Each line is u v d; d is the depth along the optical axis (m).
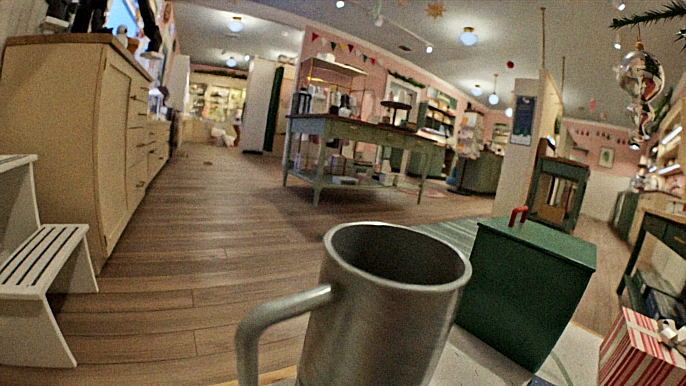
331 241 0.179
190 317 0.641
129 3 1.438
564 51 2.494
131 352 0.436
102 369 0.346
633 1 0.925
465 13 2.621
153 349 0.477
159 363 0.444
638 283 0.762
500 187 2.707
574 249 0.284
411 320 0.123
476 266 0.372
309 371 0.162
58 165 0.502
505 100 6.045
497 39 3.015
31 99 0.384
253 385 0.115
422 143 2.574
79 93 0.494
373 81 4.853
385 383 0.131
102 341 0.420
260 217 1.641
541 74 2.047
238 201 1.903
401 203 2.757
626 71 0.132
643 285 0.684
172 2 2.593
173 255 0.952
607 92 2.914
